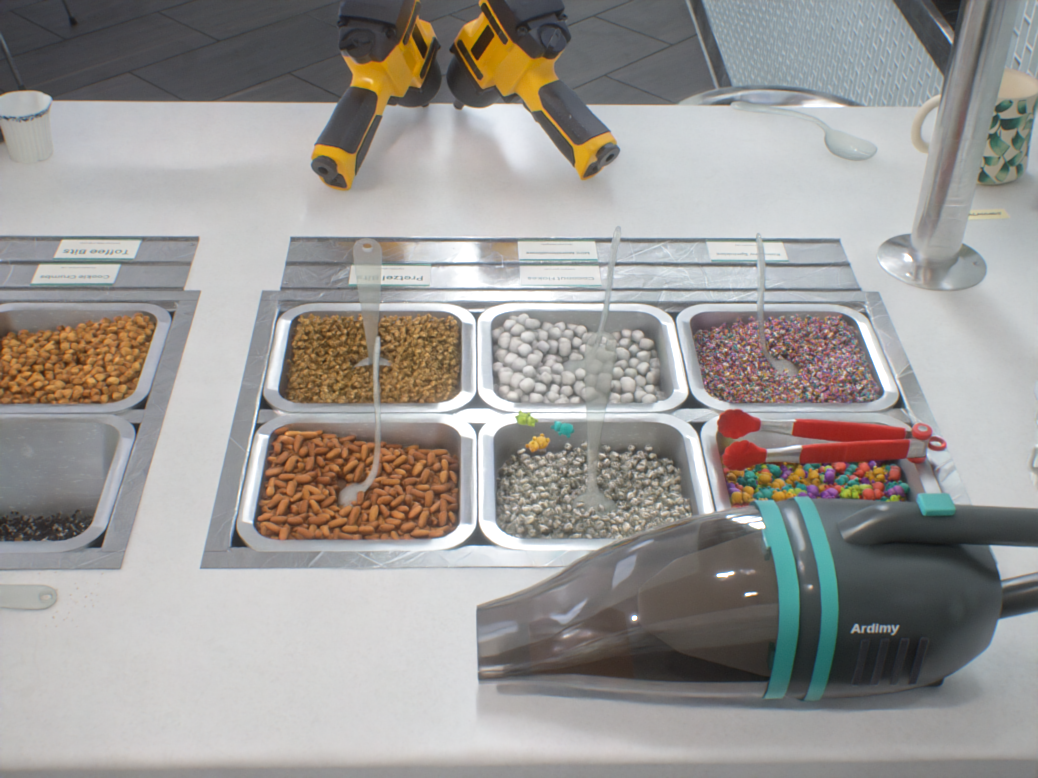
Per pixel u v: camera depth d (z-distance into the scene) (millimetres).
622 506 1063
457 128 1549
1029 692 903
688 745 862
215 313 1240
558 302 1266
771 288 1287
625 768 861
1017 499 1058
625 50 3957
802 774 870
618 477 1108
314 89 3700
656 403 1147
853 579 829
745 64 3408
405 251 1331
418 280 1286
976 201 1439
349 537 1021
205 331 1216
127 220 1369
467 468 1074
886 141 1547
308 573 977
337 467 1082
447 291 1274
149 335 1217
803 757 862
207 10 4129
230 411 1125
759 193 1443
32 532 1141
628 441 1136
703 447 1102
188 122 1547
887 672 851
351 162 1398
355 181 1444
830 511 871
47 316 1242
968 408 1150
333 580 972
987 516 847
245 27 4031
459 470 1098
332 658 914
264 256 1320
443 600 959
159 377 1158
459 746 858
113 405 1129
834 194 1445
